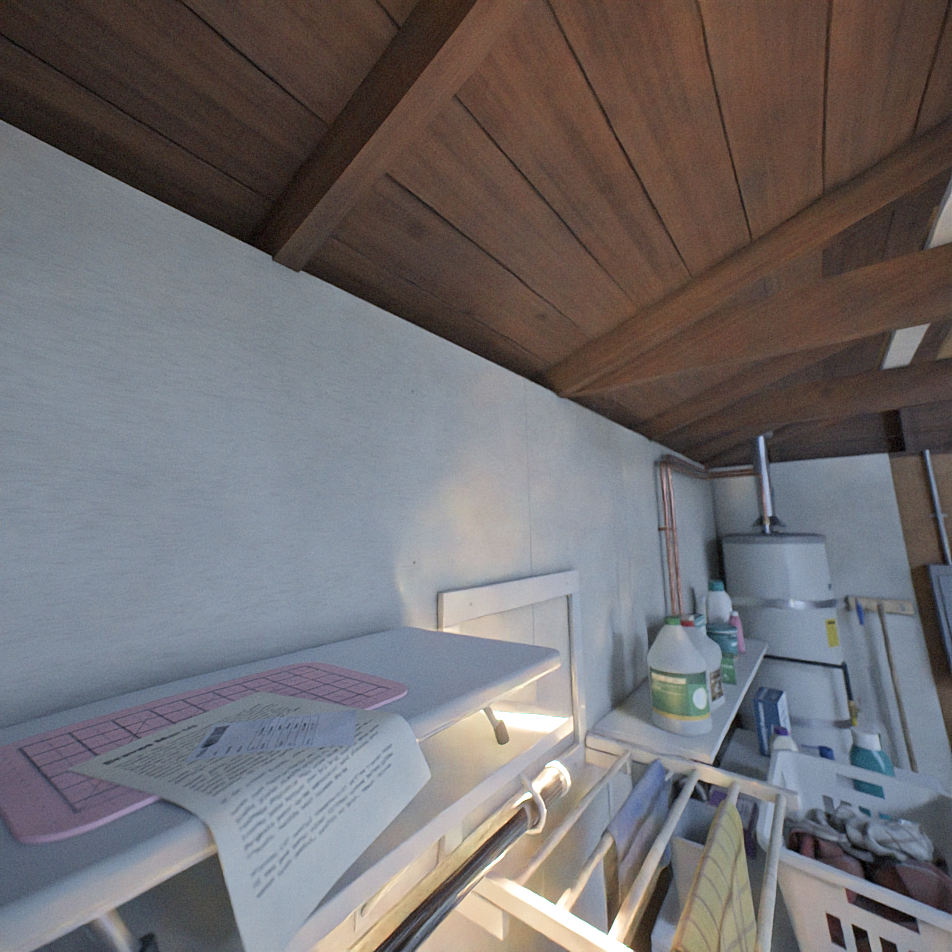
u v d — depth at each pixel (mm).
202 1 475
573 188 798
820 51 705
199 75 524
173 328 546
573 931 635
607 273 1042
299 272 695
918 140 926
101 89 516
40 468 441
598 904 1201
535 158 726
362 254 809
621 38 606
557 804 1101
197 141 580
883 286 956
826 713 2217
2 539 417
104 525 473
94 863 225
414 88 508
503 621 1011
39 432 443
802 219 1022
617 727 1283
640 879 726
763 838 1093
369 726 355
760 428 2534
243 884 249
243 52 516
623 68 640
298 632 627
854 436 2748
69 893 216
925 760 2381
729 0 606
